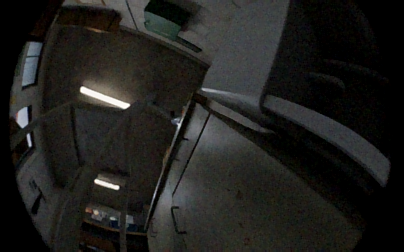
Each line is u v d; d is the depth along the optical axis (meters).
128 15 0.888
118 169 0.564
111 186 2.275
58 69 0.979
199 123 0.456
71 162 1.684
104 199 2.384
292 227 0.095
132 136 2.218
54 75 0.952
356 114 0.227
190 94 1.856
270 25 0.248
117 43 1.493
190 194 0.359
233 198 0.214
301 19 0.217
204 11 0.639
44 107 0.948
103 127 0.464
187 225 0.312
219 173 0.277
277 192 0.143
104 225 0.633
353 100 0.247
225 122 0.329
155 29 0.914
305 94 0.342
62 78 1.117
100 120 0.447
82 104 0.369
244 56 0.328
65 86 1.219
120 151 0.539
